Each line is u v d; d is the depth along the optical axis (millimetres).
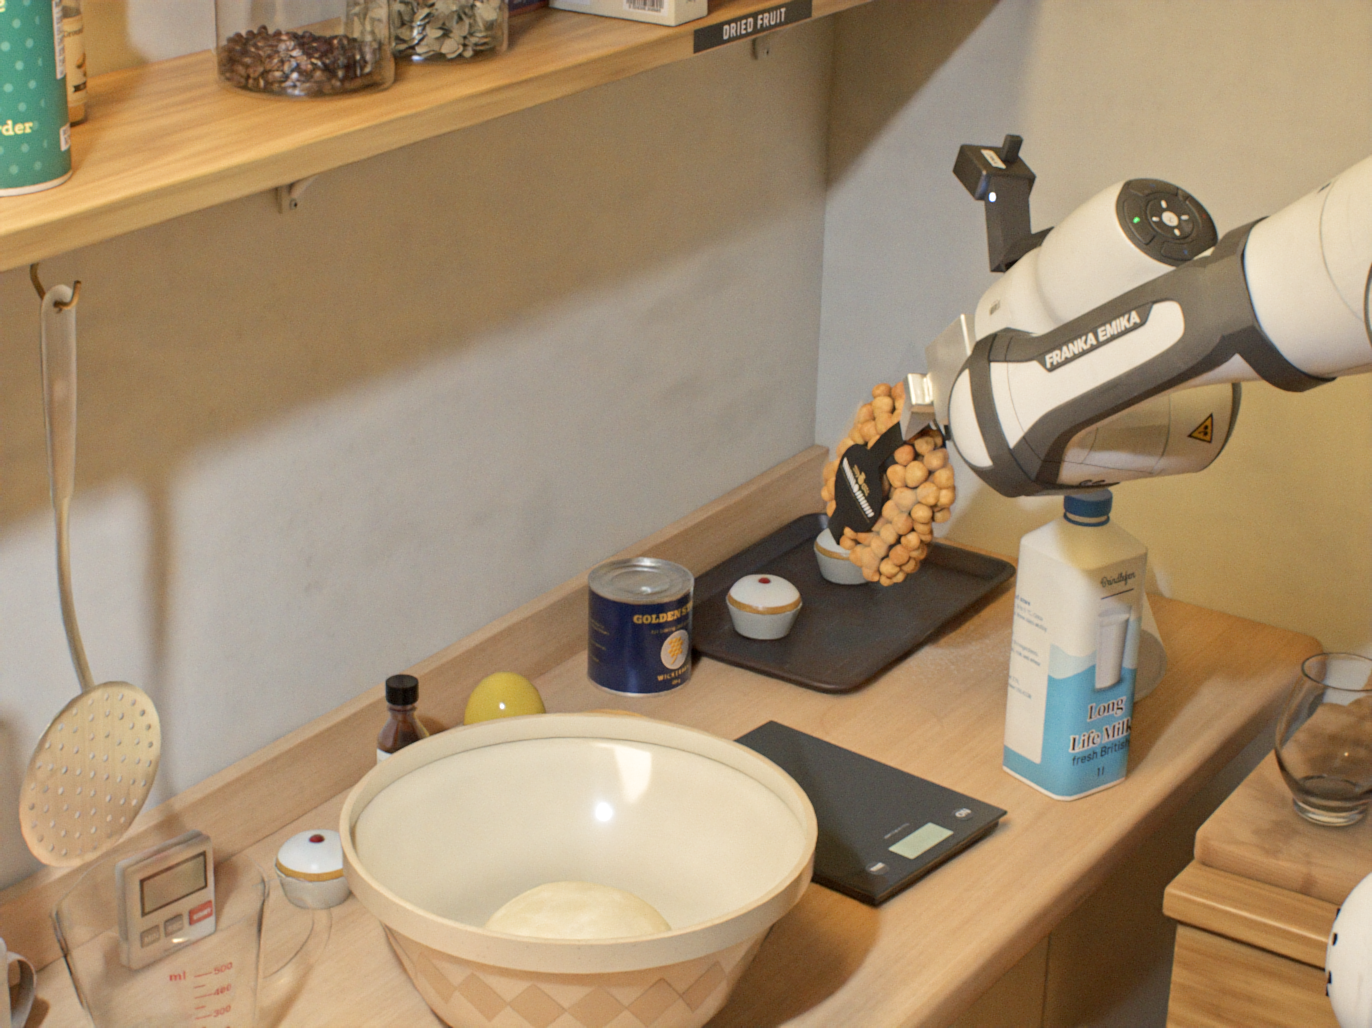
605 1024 1584
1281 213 1483
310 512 1888
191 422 1762
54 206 1354
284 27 1749
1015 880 1873
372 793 1710
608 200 2111
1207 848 1923
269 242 1786
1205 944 1914
